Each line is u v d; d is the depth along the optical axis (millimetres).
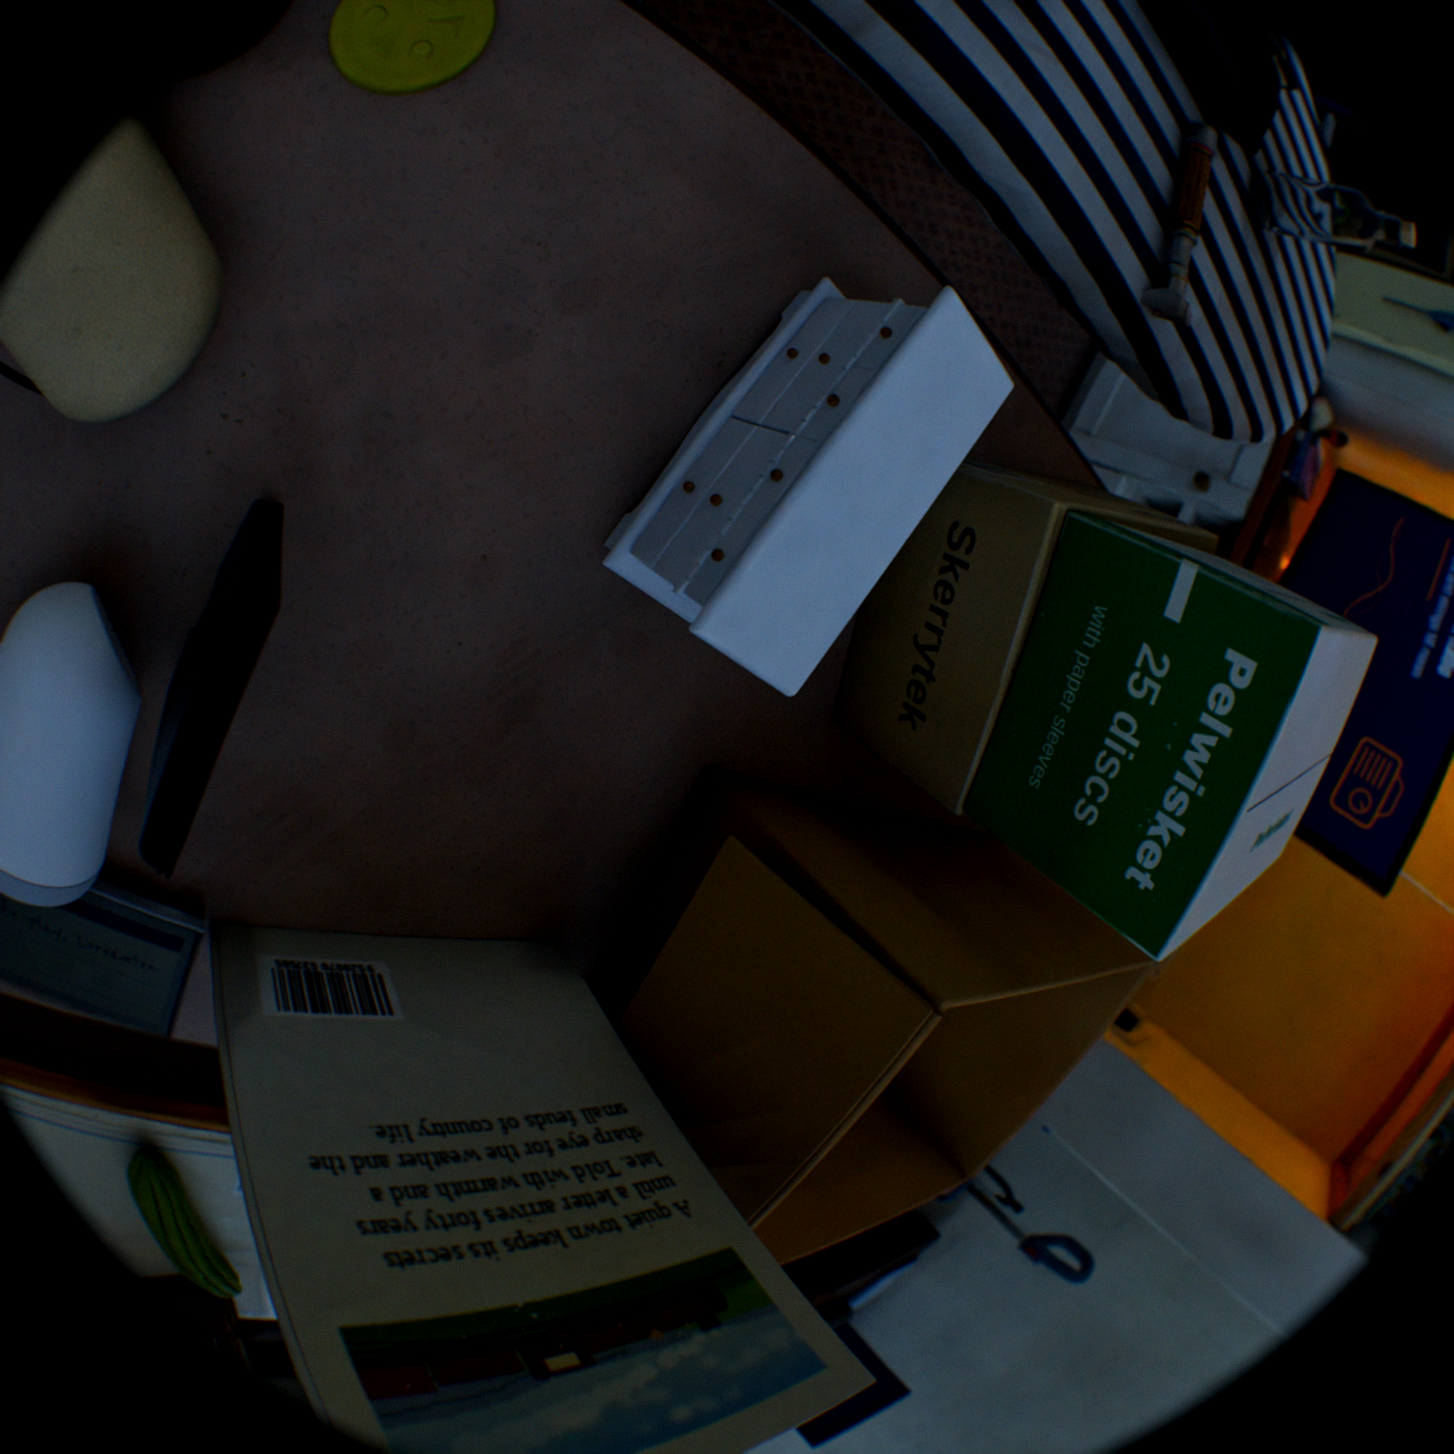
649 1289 173
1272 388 371
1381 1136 811
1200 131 225
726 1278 187
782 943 253
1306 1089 1028
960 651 288
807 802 352
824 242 243
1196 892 209
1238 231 288
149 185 102
